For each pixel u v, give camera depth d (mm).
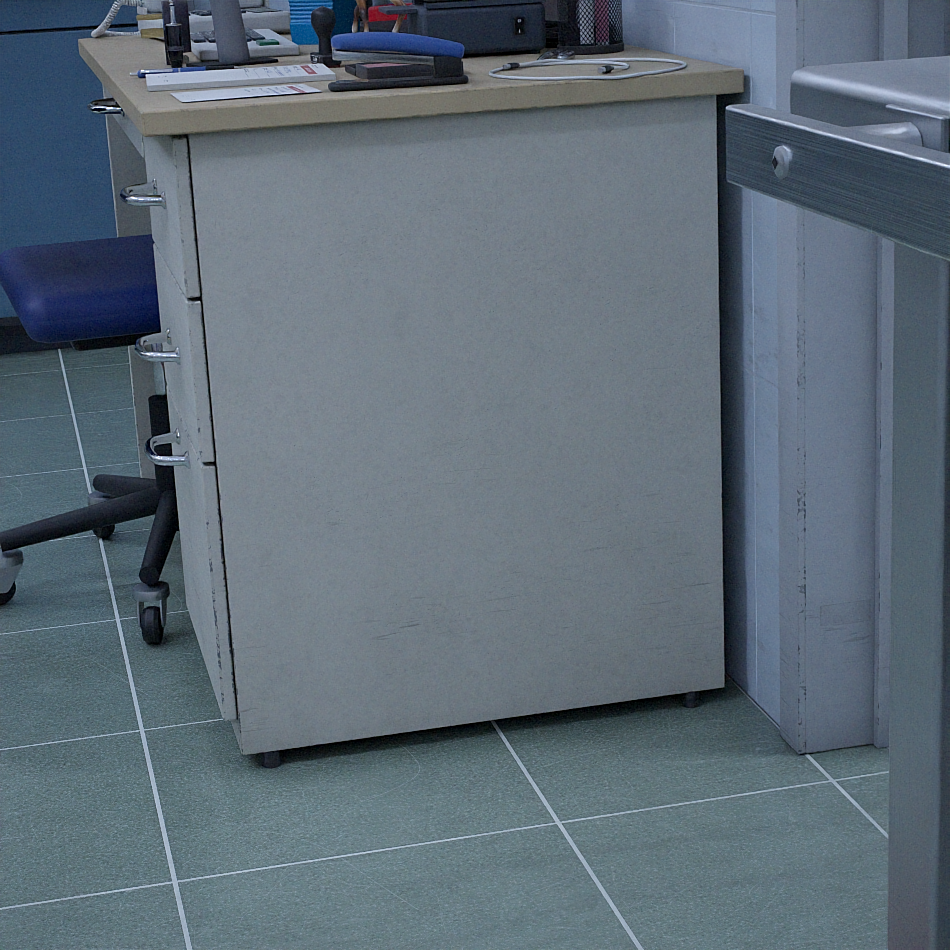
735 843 2059
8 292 2758
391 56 2157
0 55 4234
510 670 2327
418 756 2300
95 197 4356
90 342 2723
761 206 2208
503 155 2167
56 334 2575
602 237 2218
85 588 2915
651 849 2055
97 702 2500
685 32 2383
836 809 2122
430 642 2294
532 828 2112
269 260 2136
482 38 2477
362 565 2250
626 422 2281
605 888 1980
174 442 2520
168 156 2144
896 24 2045
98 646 2687
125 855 2097
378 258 2164
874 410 2165
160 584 2692
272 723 2273
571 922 1919
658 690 2379
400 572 2263
